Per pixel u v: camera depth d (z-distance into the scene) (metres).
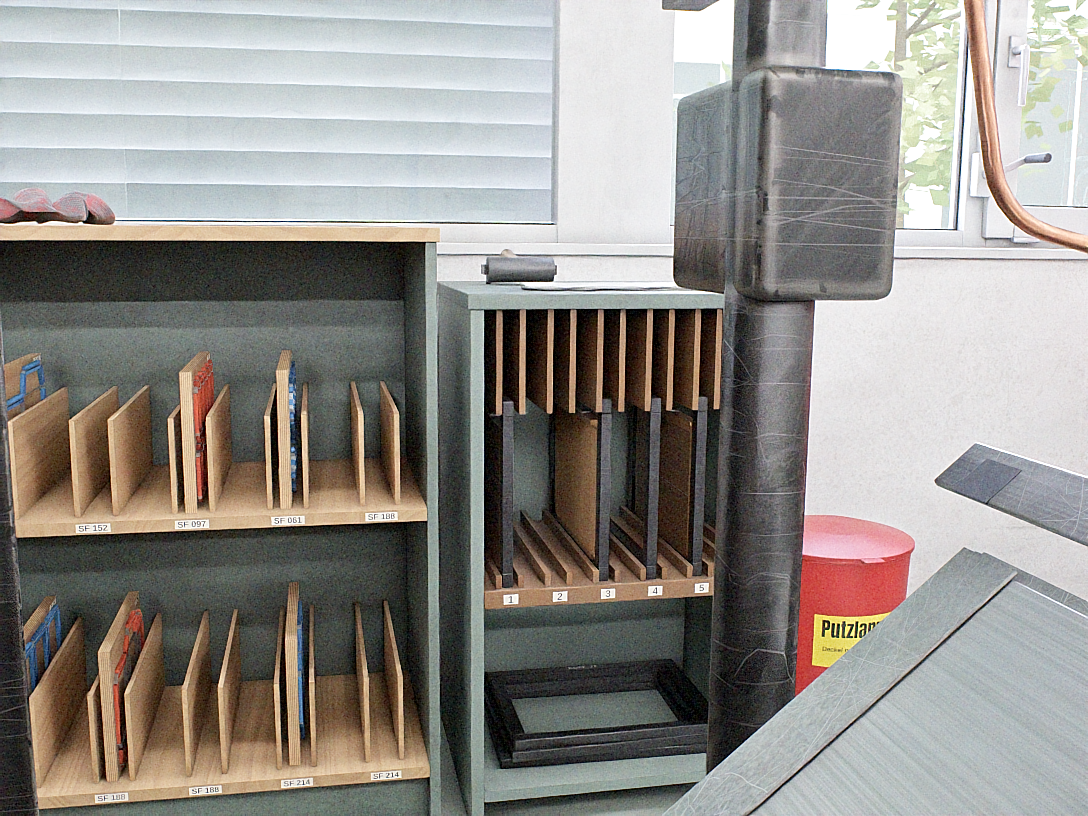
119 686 1.761
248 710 1.992
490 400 1.771
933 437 2.412
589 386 1.790
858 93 0.345
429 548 1.732
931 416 2.403
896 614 0.283
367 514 1.702
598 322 1.728
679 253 0.422
